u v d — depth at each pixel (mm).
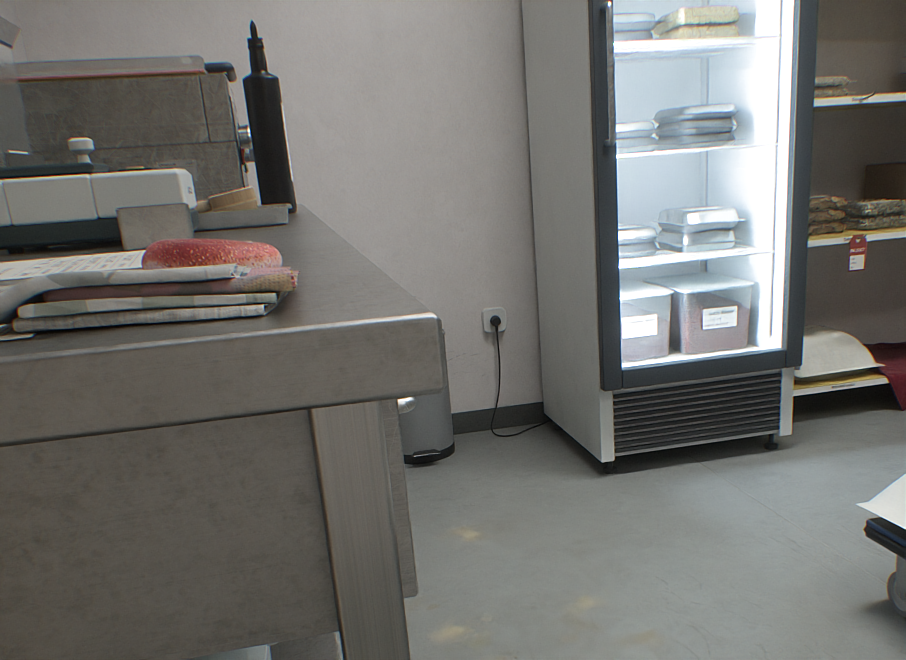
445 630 1914
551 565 2183
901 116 3357
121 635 515
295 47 2794
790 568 2084
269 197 1636
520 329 3241
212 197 1299
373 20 2825
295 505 517
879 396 3399
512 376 3287
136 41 2686
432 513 2562
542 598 2023
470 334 3201
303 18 2776
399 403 732
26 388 399
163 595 514
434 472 2904
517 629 1897
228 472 502
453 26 2887
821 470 2685
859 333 3590
